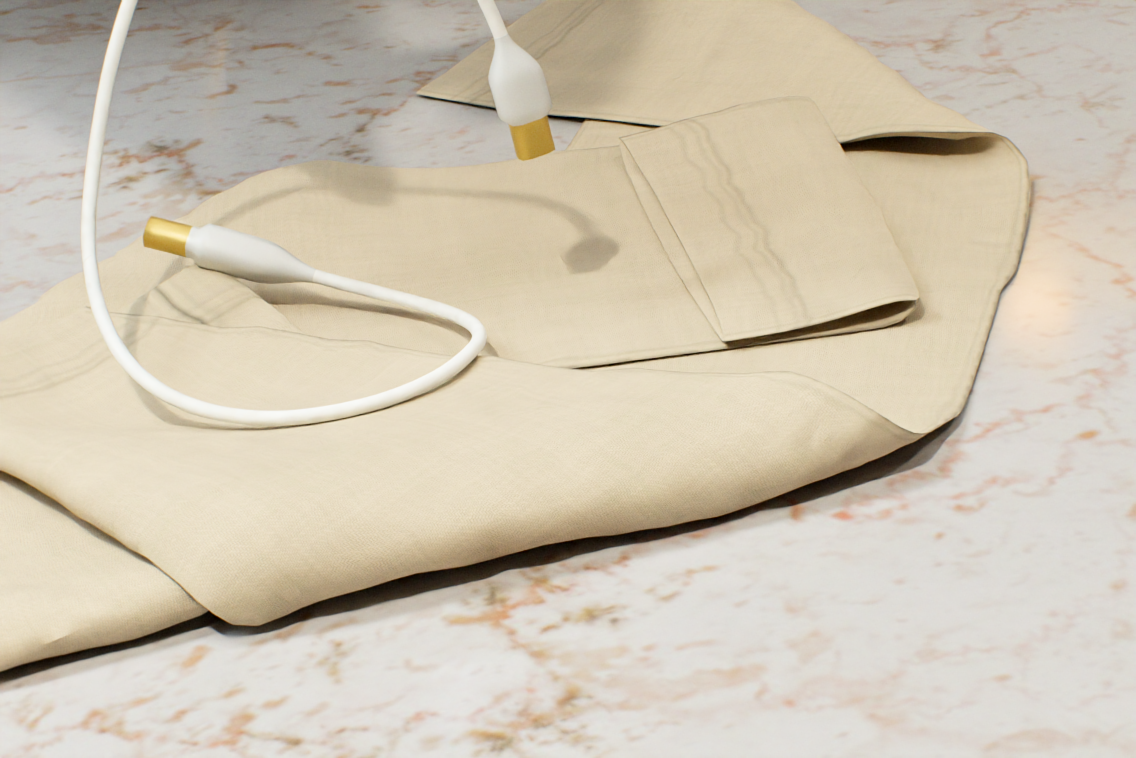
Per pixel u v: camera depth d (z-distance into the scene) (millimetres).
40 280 801
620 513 628
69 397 708
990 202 773
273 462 639
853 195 771
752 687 581
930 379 688
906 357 699
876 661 585
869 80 831
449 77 904
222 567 611
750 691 580
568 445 635
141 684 606
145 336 729
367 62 930
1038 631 588
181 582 613
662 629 604
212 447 656
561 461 631
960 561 616
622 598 617
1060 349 699
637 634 604
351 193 810
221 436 667
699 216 777
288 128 885
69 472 652
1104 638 583
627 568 628
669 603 613
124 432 679
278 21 976
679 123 823
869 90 826
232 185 849
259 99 911
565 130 860
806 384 644
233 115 900
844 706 571
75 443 664
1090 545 616
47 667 616
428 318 743
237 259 744
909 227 767
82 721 596
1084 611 593
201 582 611
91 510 641
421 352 704
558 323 732
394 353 705
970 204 775
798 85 842
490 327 734
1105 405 672
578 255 768
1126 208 769
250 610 613
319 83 918
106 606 613
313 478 628
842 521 637
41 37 988
